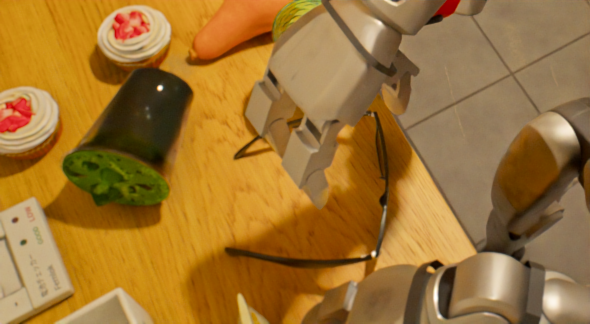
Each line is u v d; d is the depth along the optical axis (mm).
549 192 1022
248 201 733
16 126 687
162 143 681
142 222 706
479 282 535
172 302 674
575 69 1872
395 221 747
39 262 658
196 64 801
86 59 783
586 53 1903
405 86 602
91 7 816
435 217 756
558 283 555
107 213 706
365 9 530
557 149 981
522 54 1869
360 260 676
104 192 683
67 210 701
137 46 748
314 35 536
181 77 790
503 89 1807
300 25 547
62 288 650
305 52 533
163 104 701
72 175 673
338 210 743
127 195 694
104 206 708
